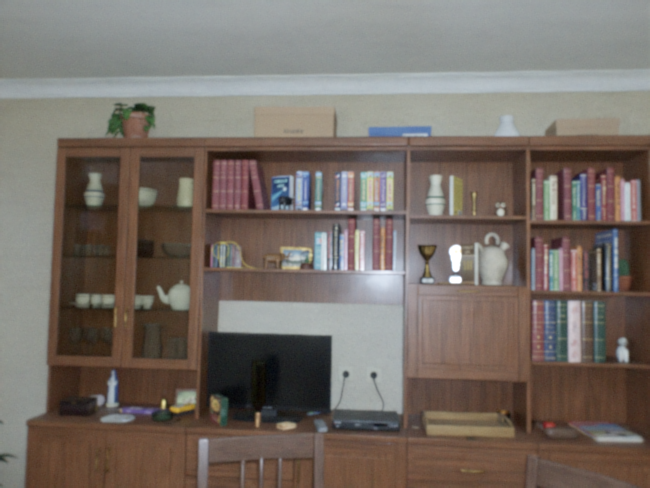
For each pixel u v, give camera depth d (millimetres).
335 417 2703
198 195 2856
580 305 2708
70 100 3296
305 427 2684
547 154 2820
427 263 2893
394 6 2290
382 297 3043
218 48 2749
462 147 2760
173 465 2658
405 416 2710
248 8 2332
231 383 2871
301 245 3103
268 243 3121
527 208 2717
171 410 2849
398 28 2491
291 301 3089
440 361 2693
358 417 2712
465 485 2520
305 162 3130
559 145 2705
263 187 2985
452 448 2536
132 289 2858
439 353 2696
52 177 3277
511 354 2664
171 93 3229
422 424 2782
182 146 2882
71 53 2848
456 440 2525
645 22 2390
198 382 2816
